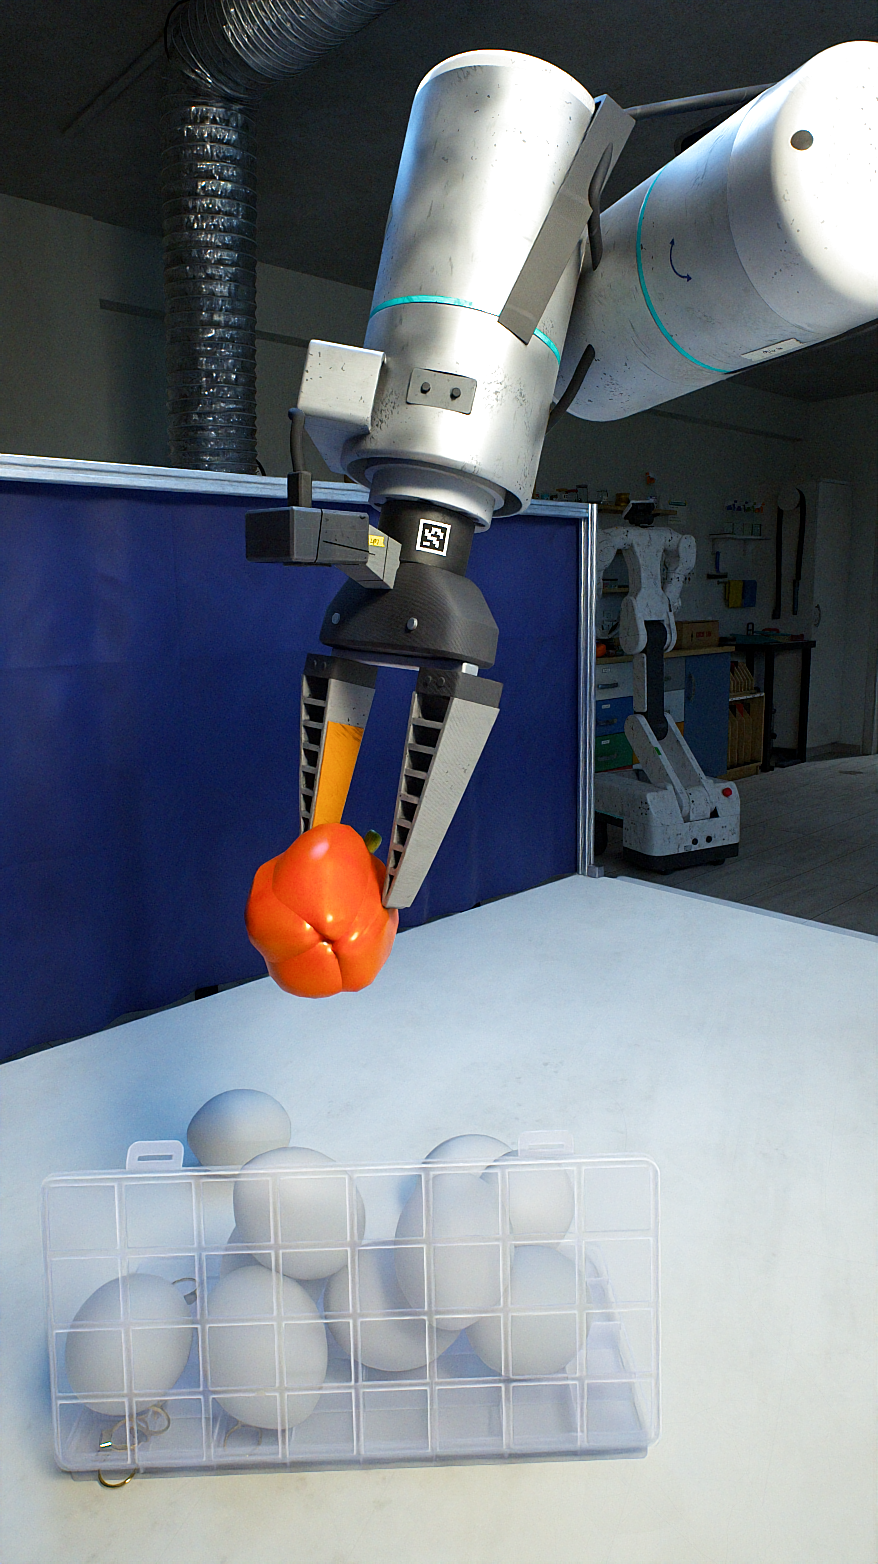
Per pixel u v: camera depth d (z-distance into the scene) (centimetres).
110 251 354.6
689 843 417.3
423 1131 78.0
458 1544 43.9
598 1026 96.4
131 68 248.8
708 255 39.4
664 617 436.2
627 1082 85.2
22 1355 55.5
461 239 42.9
